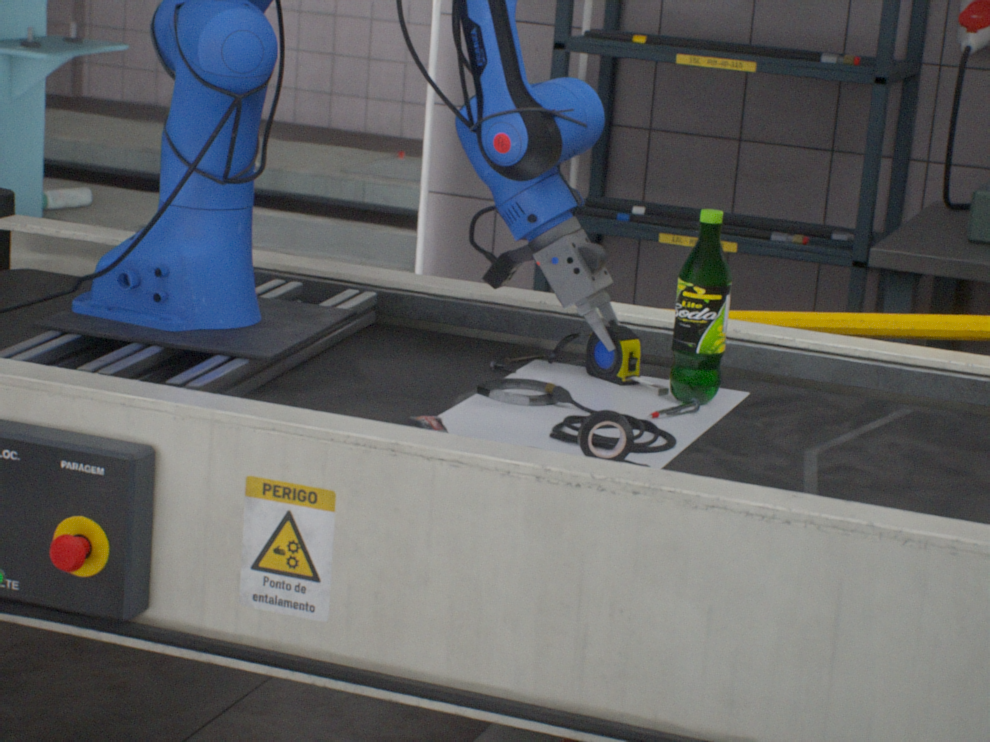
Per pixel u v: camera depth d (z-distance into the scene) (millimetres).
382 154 9662
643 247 4985
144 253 2678
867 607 2105
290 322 2742
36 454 2323
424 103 11531
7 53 6871
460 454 2216
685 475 2195
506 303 2967
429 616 2263
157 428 2327
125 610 2326
